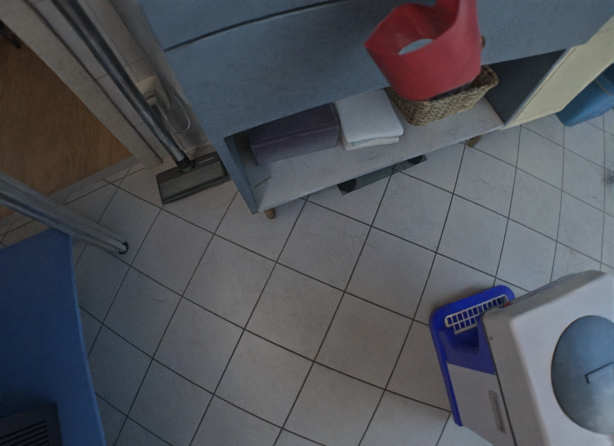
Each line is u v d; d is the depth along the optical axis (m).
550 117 1.016
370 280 0.839
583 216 0.878
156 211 0.923
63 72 0.531
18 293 0.608
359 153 0.777
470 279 0.829
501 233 0.870
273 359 0.777
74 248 0.889
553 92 0.768
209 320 0.813
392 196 0.918
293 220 0.901
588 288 0.420
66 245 0.648
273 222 0.901
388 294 0.825
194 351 0.785
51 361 0.556
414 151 0.776
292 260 0.863
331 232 0.886
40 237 0.656
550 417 0.357
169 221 0.910
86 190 0.958
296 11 0.274
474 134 0.793
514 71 0.683
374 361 0.768
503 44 0.419
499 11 0.346
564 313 0.407
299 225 0.896
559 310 0.410
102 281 0.852
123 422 0.713
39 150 1.032
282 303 0.825
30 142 1.049
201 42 0.267
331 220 0.898
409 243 0.869
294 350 0.783
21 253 0.643
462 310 0.745
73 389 0.537
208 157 0.917
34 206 0.509
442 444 0.681
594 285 0.421
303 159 0.775
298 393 0.747
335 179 0.755
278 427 0.716
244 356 0.780
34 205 0.509
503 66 0.712
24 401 0.526
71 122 1.068
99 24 0.493
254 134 0.687
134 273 0.859
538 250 0.847
